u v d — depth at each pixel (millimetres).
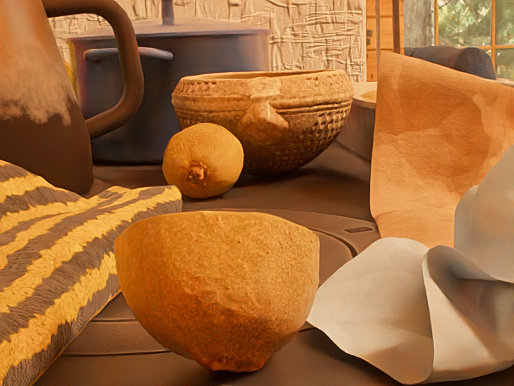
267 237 217
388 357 236
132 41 580
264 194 514
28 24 507
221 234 214
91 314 275
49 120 505
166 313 216
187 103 541
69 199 349
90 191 554
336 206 466
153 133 656
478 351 215
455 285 239
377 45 1355
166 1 714
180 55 646
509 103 452
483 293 235
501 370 221
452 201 446
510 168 240
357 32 1191
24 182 324
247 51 676
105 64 657
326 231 405
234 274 213
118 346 259
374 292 261
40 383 232
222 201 496
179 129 655
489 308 231
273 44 1185
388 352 239
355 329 251
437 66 473
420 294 259
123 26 575
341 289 263
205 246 213
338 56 1195
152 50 619
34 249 272
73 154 520
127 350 255
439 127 457
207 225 214
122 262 227
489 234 237
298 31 1184
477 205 242
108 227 310
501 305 228
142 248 217
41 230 287
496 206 237
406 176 456
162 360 245
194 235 213
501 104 451
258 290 214
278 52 1187
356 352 238
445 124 456
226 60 661
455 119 455
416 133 461
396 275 261
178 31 640
